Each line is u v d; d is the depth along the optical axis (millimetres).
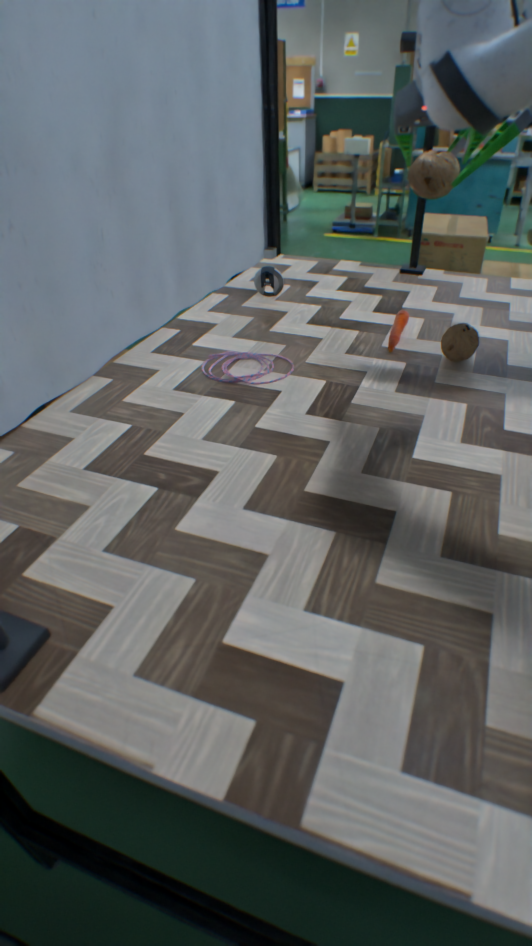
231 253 1297
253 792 358
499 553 542
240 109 1175
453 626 469
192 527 577
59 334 793
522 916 300
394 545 553
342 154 6921
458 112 432
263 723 398
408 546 552
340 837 335
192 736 390
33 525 580
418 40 457
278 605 490
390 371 886
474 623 472
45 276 743
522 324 1059
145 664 440
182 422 756
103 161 816
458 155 4540
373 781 363
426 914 922
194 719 401
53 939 892
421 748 382
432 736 389
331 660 443
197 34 964
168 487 635
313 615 481
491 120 447
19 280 710
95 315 868
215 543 557
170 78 920
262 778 366
